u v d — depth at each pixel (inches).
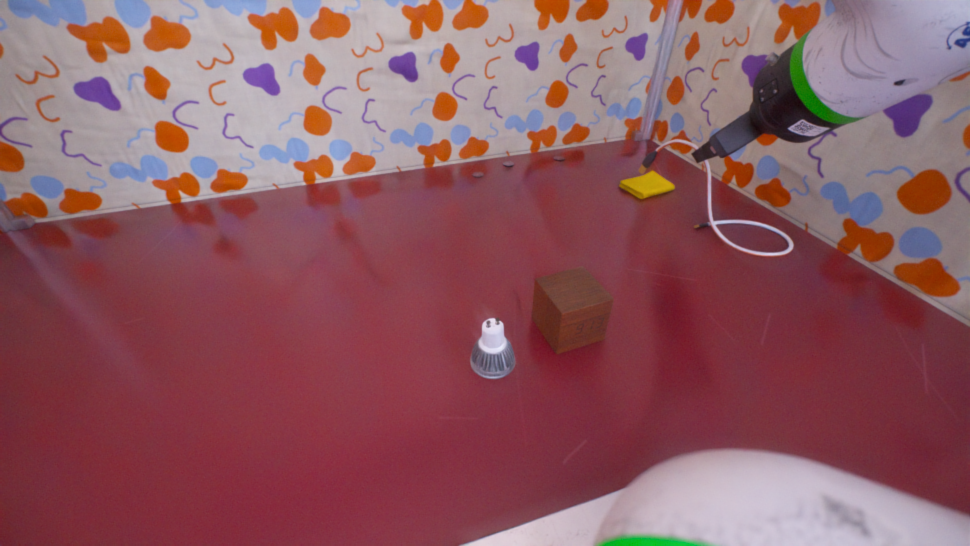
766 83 17.61
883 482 13.98
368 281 22.73
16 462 15.05
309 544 12.83
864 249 22.95
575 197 29.69
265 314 20.84
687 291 21.64
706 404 16.41
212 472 14.64
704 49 30.39
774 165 26.99
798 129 17.42
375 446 15.29
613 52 32.89
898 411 16.03
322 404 16.72
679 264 23.43
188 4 23.93
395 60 28.74
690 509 4.06
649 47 33.51
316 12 25.88
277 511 13.59
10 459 15.14
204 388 17.42
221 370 18.14
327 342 19.31
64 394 17.31
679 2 31.37
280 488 14.16
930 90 19.08
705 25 29.91
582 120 35.64
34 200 27.44
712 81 30.27
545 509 13.50
